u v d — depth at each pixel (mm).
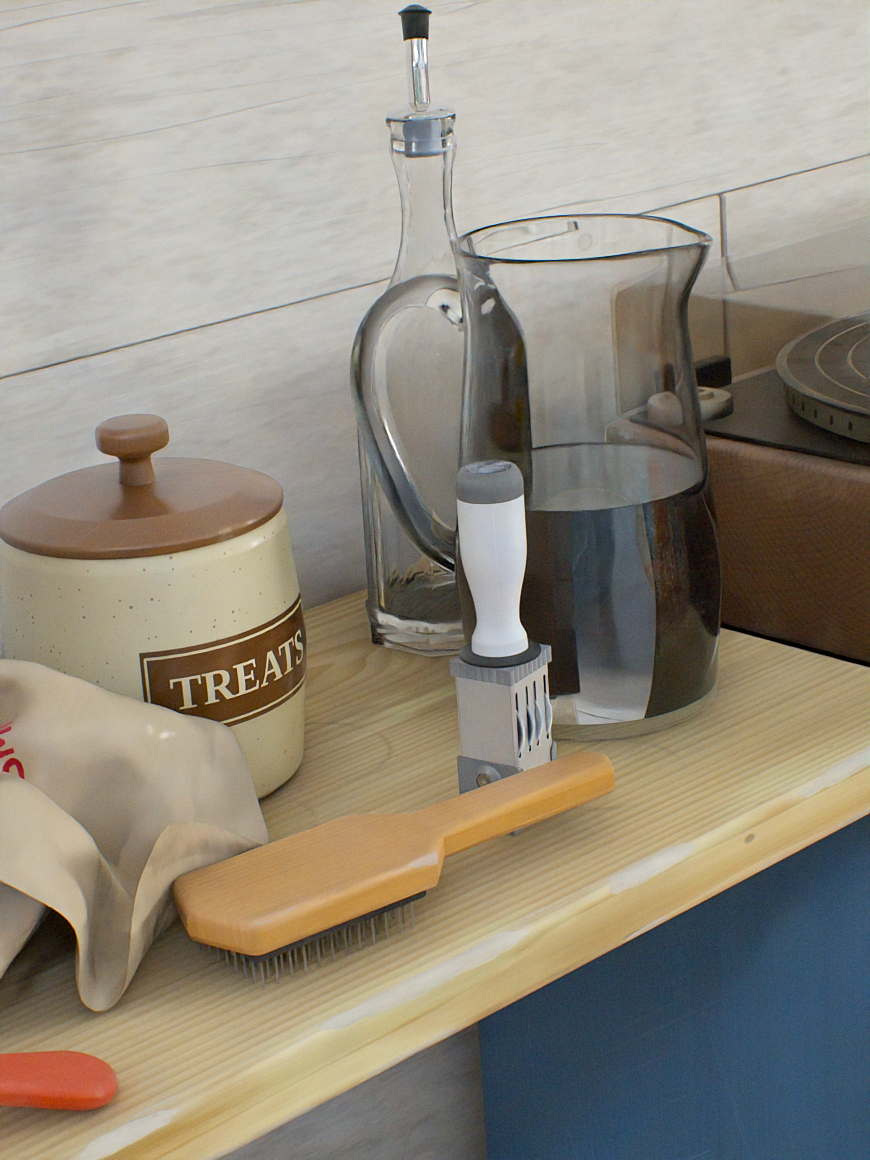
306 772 1048
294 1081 831
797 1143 1197
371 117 1227
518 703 964
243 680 988
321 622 1228
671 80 1372
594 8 1320
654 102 1366
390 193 1246
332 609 1245
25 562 980
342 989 863
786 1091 1193
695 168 1400
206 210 1168
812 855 1136
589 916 921
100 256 1132
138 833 925
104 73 1114
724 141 1413
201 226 1168
